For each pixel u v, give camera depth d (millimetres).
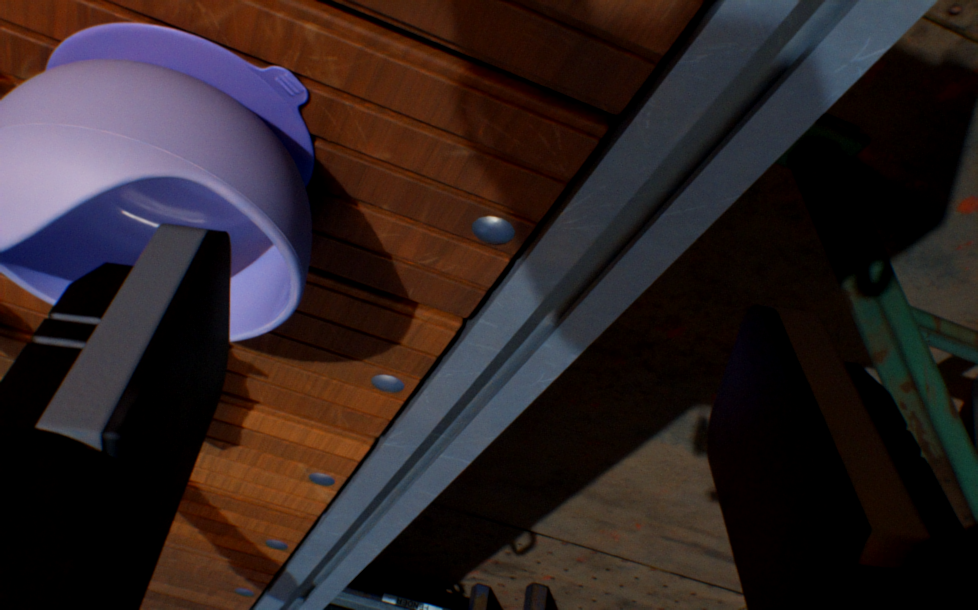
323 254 421
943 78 1049
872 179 1187
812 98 310
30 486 70
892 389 1027
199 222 390
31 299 491
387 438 560
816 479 89
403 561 2586
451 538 2394
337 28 319
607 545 2283
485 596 2627
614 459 1911
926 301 1365
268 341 490
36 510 69
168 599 919
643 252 386
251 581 832
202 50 330
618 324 1524
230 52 331
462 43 314
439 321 455
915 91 1069
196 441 106
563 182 363
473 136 348
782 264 1345
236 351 504
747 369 111
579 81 320
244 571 812
